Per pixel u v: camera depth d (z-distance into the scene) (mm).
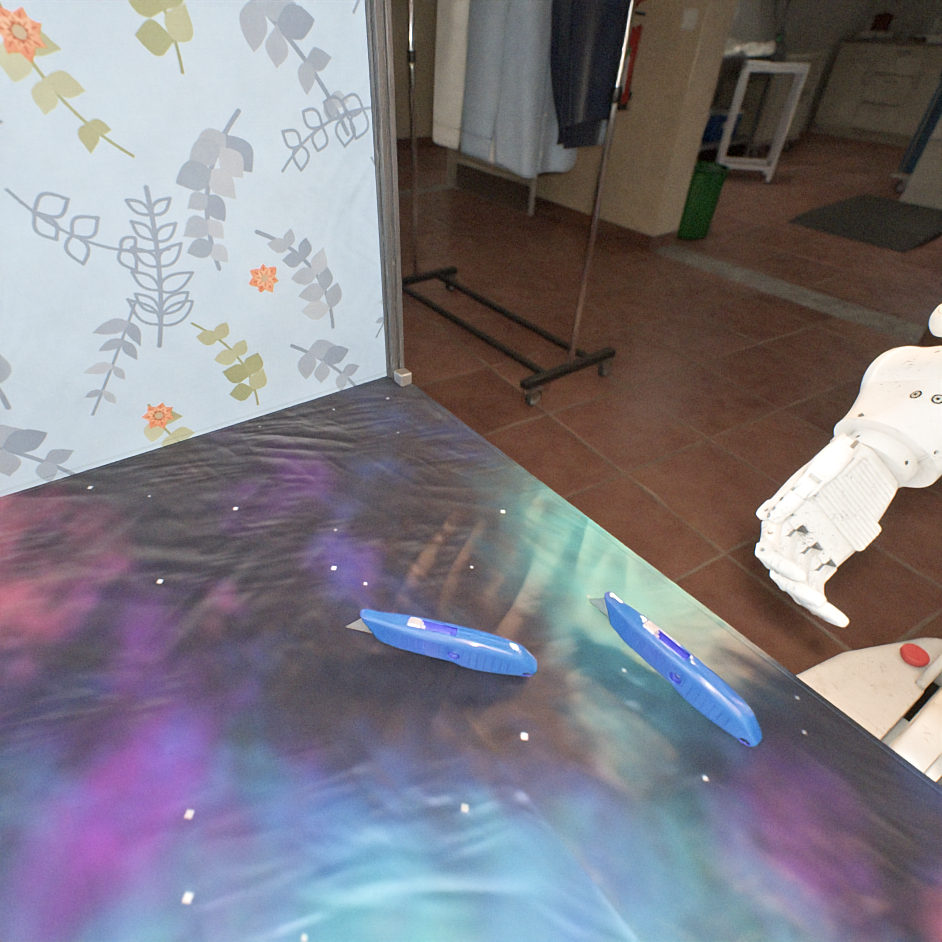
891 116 6859
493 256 3668
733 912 374
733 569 1703
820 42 6874
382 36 618
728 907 376
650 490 1965
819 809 423
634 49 3389
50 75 496
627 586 571
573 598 557
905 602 1639
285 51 585
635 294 3283
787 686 496
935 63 6449
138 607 530
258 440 729
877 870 397
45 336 583
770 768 443
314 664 492
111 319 610
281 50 583
